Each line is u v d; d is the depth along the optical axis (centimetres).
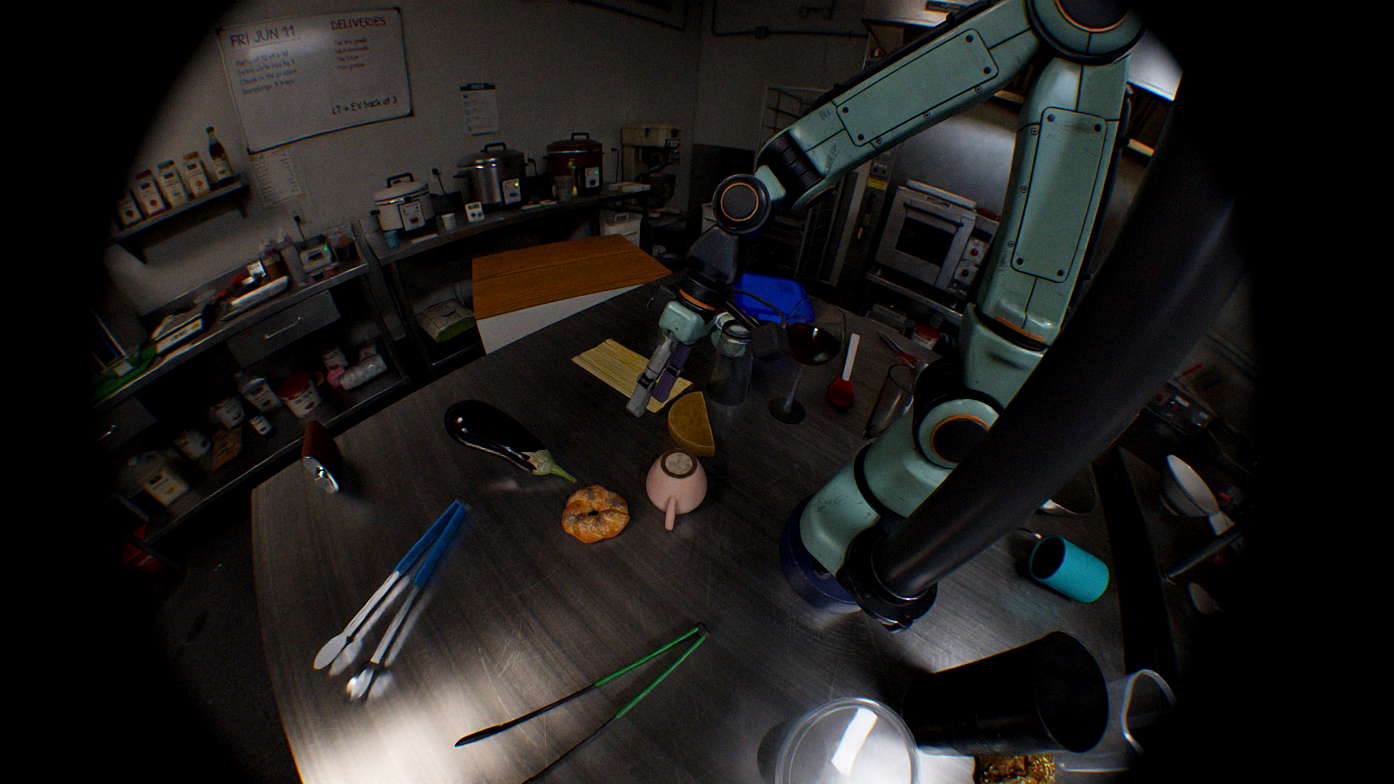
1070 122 9.7
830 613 37.2
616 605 37.5
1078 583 30.4
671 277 110.5
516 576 38.7
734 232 25.7
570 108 209.5
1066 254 13.1
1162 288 5.7
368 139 127.0
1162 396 97.3
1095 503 39.1
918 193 164.4
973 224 148.3
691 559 42.8
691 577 40.9
